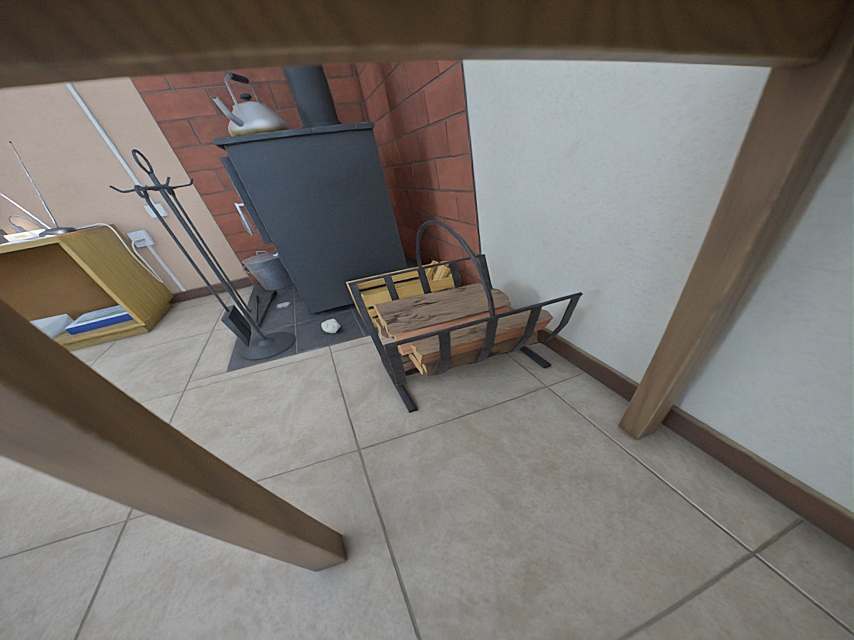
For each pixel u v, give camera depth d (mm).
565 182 565
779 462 407
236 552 446
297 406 756
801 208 293
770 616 311
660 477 486
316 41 107
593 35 137
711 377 460
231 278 1654
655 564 375
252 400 794
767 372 383
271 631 352
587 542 412
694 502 440
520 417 648
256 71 1170
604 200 507
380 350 818
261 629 354
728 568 359
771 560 358
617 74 392
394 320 713
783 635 295
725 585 343
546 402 678
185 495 215
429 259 1501
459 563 407
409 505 496
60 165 1127
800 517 398
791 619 306
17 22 80
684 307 376
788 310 338
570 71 449
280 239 987
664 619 323
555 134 533
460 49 126
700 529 405
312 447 632
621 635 316
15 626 369
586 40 138
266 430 689
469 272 1140
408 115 1022
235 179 870
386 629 345
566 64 450
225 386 863
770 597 326
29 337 147
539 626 333
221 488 244
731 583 344
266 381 866
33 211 1177
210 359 1014
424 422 667
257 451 634
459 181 912
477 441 605
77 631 361
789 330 345
